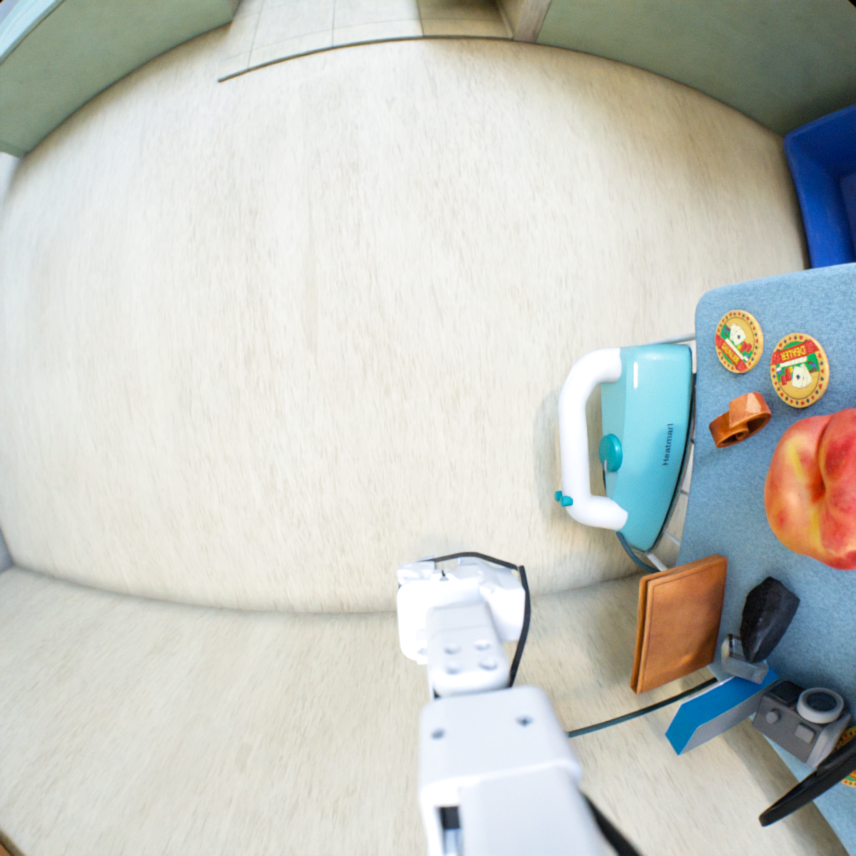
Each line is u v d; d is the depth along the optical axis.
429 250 0.404
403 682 0.364
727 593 0.214
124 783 0.153
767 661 0.149
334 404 0.443
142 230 0.377
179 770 0.199
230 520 0.476
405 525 0.479
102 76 0.236
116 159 0.336
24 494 0.467
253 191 0.377
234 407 0.441
